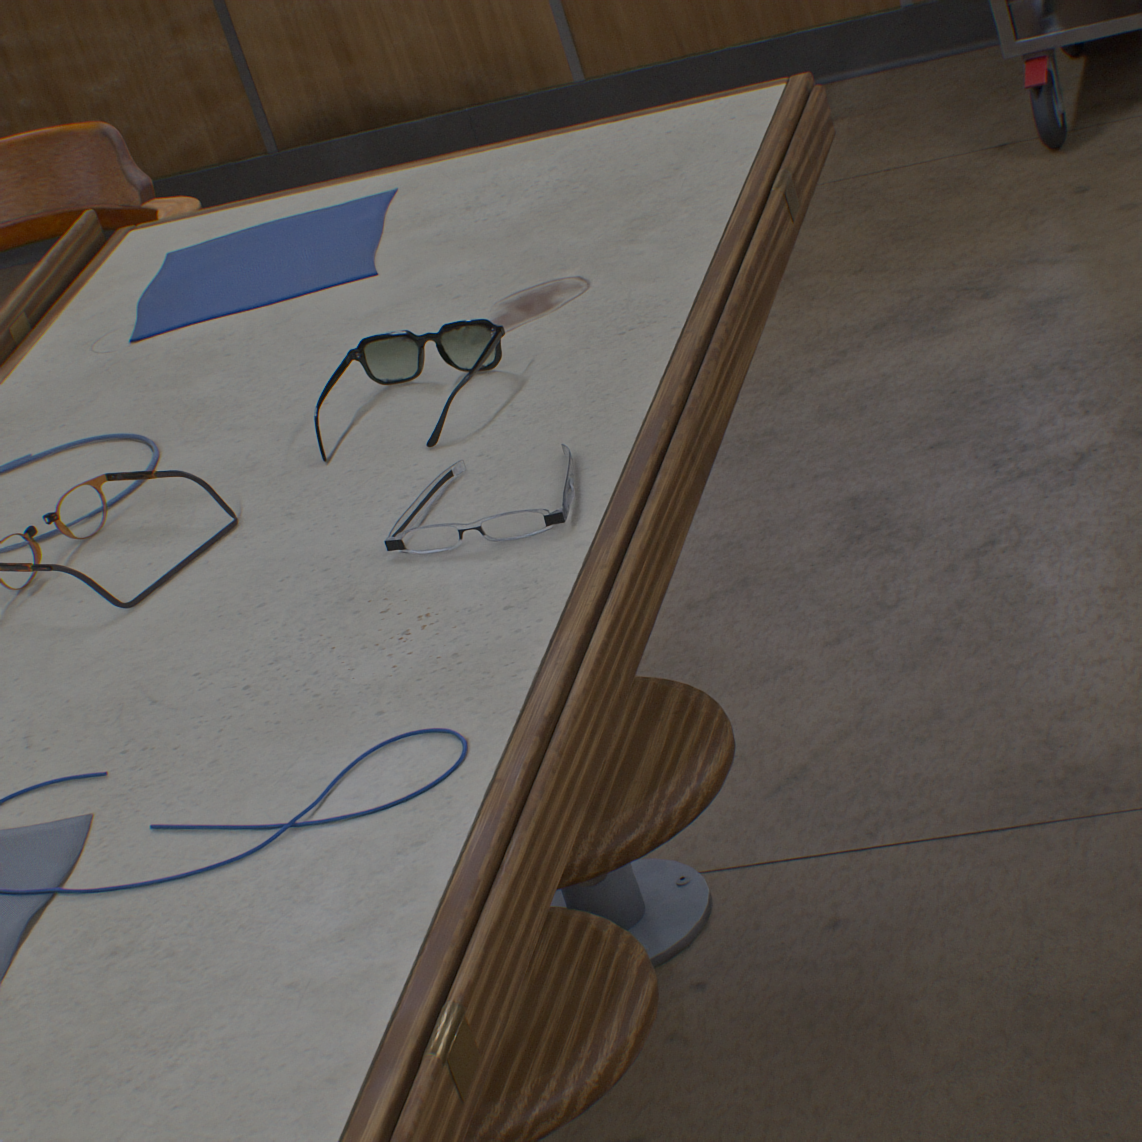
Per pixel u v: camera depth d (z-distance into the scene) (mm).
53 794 2113
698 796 2500
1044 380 4092
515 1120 2166
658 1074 2956
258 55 5680
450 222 2948
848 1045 2906
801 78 3018
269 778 2038
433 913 1821
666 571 2247
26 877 2013
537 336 2610
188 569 2391
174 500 2527
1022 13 4892
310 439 2557
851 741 3405
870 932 3062
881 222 4788
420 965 1775
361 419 2562
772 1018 2982
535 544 2239
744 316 2576
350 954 1808
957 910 3051
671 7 5477
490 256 2827
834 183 5007
